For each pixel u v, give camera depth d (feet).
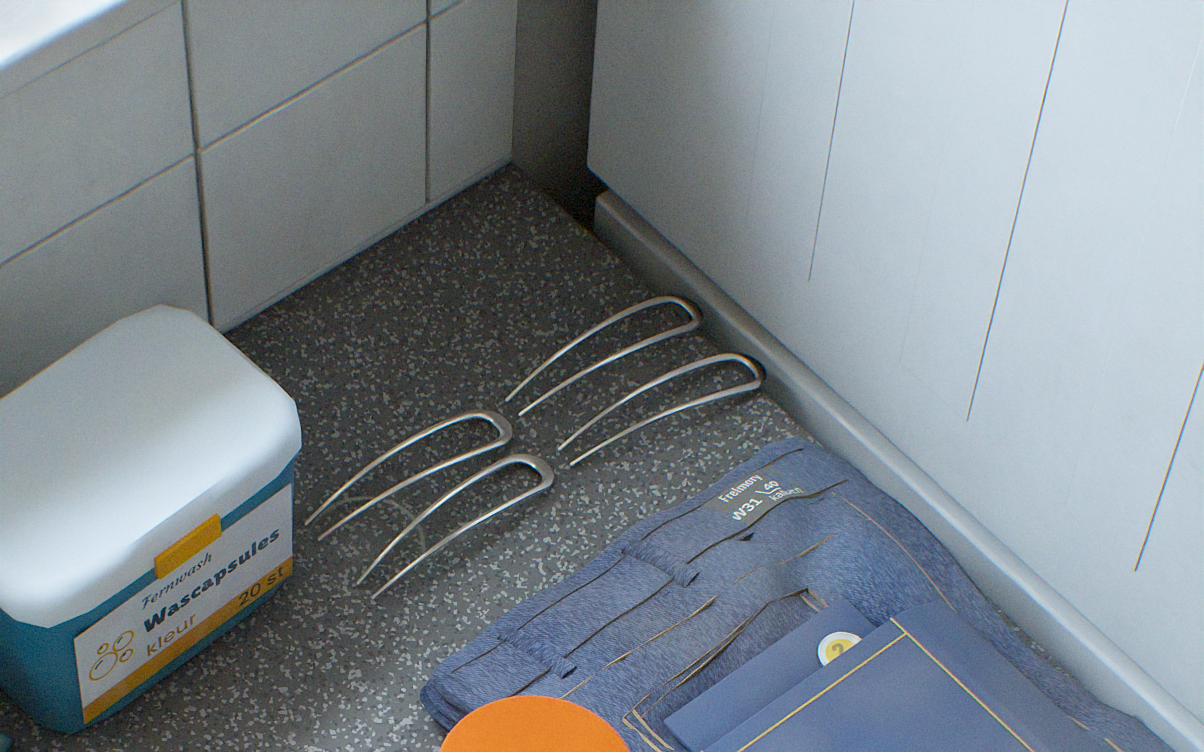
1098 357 4.843
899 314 5.232
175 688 5.242
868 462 5.577
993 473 5.266
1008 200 4.806
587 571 5.236
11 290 5.161
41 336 5.301
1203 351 4.620
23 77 4.602
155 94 5.055
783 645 5.086
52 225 5.114
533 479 5.484
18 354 5.293
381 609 5.332
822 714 4.972
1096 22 4.410
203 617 5.186
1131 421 4.862
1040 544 5.268
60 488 4.931
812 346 5.515
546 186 6.079
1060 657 5.413
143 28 4.923
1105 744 5.022
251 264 5.559
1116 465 4.959
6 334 5.234
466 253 5.762
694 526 5.232
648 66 5.447
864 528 5.228
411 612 5.330
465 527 5.364
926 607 5.121
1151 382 4.765
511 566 5.383
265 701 5.230
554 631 5.112
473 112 5.690
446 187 5.801
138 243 5.300
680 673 5.078
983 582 5.484
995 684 5.025
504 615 5.165
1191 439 4.765
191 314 5.121
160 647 5.148
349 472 5.489
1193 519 4.874
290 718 5.212
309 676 5.257
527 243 5.776
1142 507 4.964
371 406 5.568
